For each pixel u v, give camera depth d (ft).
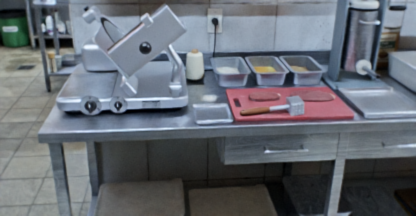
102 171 7.574
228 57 6.721
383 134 5.270
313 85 6.200
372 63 6.257
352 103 5.450
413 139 5.346
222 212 6.640
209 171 7.810
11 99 13.269
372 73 5.675
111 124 4.902
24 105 12.842
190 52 6.231
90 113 5.020
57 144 4.848
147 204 6.482
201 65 6.227
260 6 6.693
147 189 6.850
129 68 4.935
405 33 7.132
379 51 6.762
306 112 5.168
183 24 5.144
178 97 5.144
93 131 4.743
